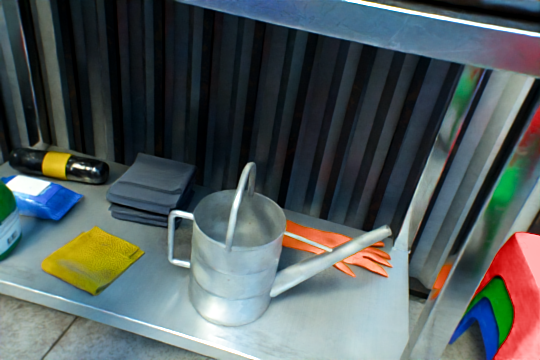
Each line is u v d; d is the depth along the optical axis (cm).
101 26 110.9
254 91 107.7
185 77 115.1
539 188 104.0
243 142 115.5
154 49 108.8
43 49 121.5
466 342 115.0
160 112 117.2
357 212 119.1
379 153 109.2
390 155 107.2
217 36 106.7
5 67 127.3
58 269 86.6
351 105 103.4
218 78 112.9
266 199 86.3
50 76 125.2
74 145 131.7
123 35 112.7
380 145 108.1
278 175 119.5
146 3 105.2
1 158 141.3
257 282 79.3
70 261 89.4
